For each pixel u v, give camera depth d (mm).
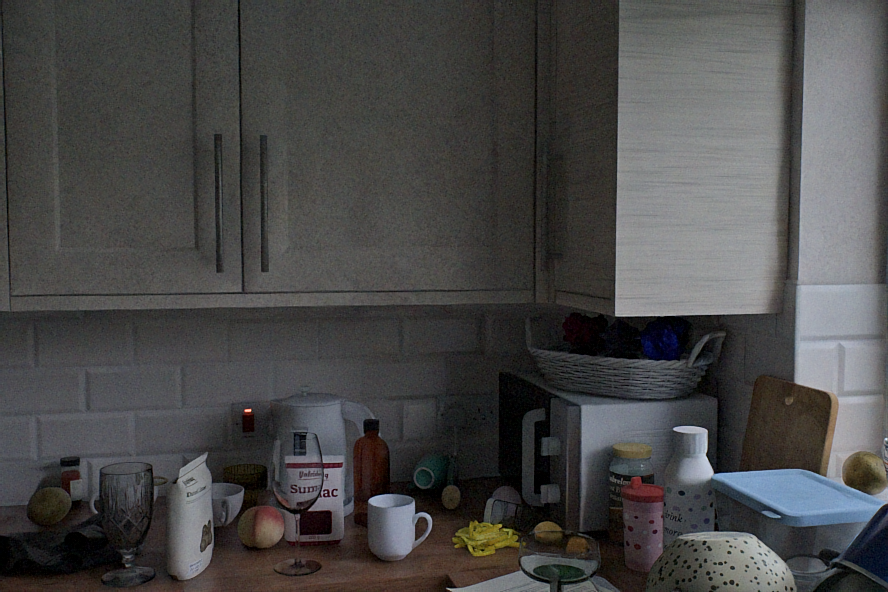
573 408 1731
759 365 1711
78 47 1648
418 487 2007
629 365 1752
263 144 1688
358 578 1547
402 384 2150
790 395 1599
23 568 1536
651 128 1555
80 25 1646
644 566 1578
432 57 1799
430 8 1792
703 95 1573
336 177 1770
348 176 1775
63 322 1971
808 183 1598
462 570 1585
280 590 1508
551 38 1844
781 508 1273
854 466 1516
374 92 1777
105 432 2002
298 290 1761
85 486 2002
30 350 1957
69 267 1662
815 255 1610
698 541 1057
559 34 1799
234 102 1711
